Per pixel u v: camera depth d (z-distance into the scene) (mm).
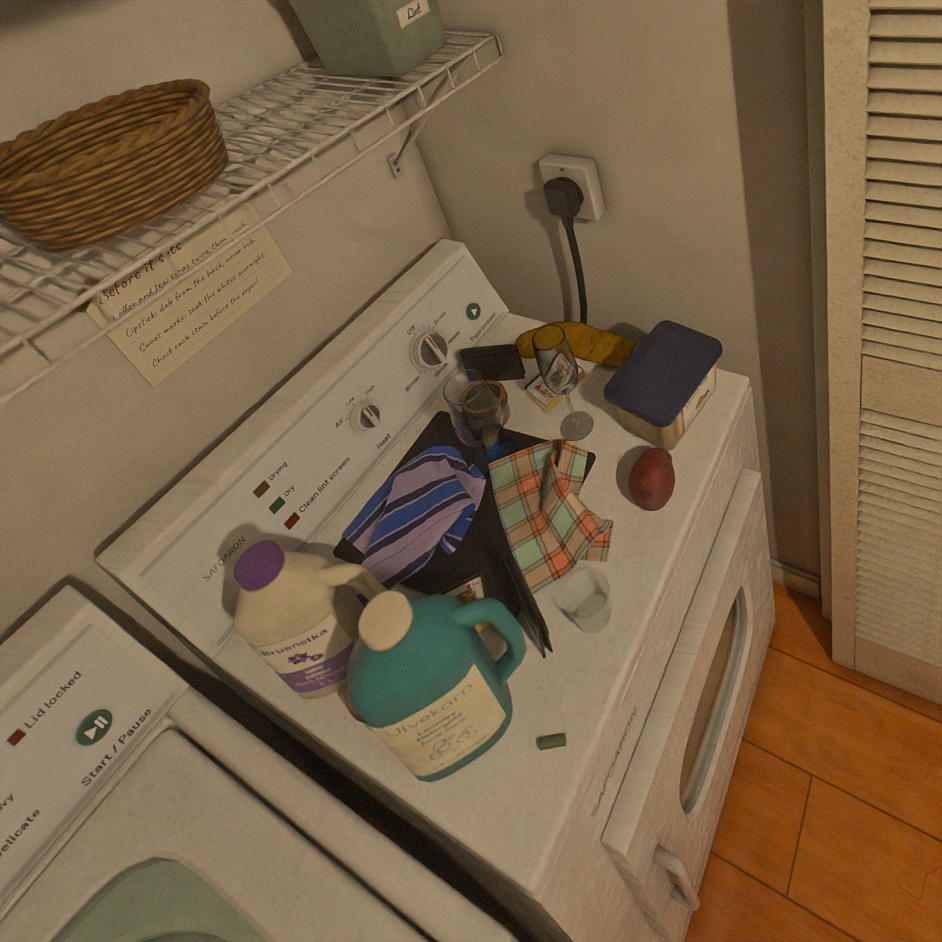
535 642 864
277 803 765
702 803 1080
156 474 1027
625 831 810
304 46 1168
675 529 963
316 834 736
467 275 1340
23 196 680
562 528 964
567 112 1184
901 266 895
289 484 1015
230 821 748
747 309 1251
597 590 907
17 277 850
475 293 1347
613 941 889
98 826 761
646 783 845
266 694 858
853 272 918
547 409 1167
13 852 731
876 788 1368
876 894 1244
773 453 1458
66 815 768
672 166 1144
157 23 960
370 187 1329
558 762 755
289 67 1148
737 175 1093
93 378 938
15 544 879
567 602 899
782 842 1321
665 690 927
